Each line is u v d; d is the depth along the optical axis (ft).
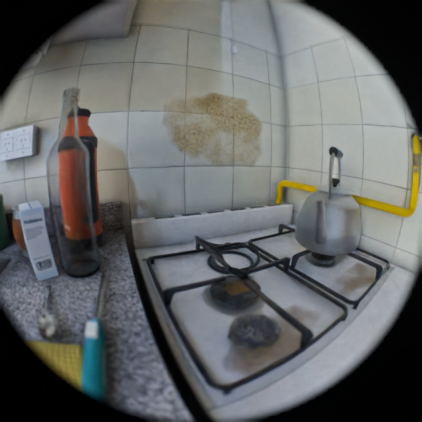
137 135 1.626
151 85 1.562
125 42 1.339
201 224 1.795
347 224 1.072
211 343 0.720
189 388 0.507
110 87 1.424
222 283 1.097
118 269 1.038
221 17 1.596
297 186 1.973
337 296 0.864
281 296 1.024
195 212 1.987
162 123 1.686
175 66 1.594
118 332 0.587
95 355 0.391
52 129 1.298
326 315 0.793
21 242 0.912
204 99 1.781
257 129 2.074
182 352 0.664
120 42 1.320
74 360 0.373
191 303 1.003
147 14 1.304
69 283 0.829
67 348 0.415
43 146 1.294
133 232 1.573
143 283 1.248
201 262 1.460
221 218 1.862
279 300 0.990
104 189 1.608
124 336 0.573
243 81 1.891
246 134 2.033
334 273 1.174
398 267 0.981
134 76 1.480
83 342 0.491
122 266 1.074
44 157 1.320
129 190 1.699
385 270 0.963
